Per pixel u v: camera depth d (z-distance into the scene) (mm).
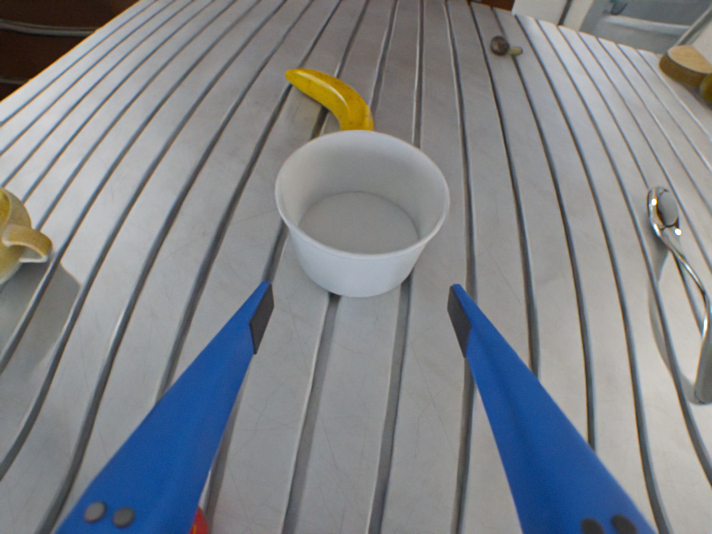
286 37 491
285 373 240
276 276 278
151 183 323
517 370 102
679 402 239
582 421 226
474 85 440
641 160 396
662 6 2360
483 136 381
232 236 295
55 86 430
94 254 279
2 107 400
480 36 552
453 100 415
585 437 220
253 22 522
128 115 382
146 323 251
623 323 279
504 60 494
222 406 100
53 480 186
